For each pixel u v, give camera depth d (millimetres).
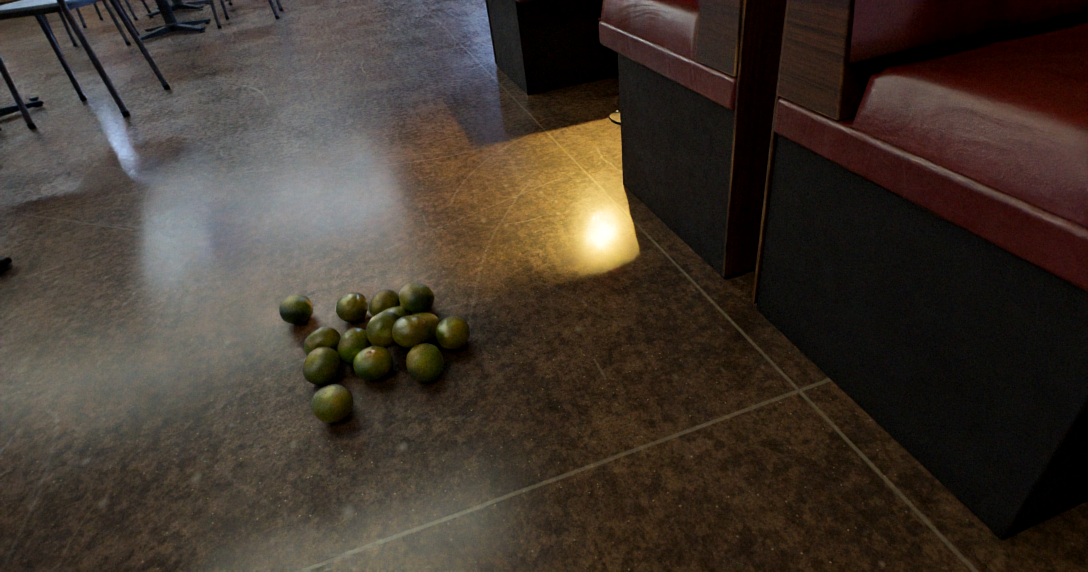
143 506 815
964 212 578
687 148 1105
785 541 681
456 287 1178
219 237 1467
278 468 845
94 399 1011
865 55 654
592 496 755
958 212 585
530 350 999
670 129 1150
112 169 1960
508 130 1881
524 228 1347
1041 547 646
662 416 852
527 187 1523
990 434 631
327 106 2306
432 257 1283
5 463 909
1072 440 562
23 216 1707
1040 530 662
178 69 3159
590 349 986
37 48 4254
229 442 896
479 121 1980
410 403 925
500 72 2456
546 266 1208
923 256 652
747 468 766
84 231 1579
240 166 1861
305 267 1303
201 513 795
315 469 837
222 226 1517
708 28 916
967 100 566
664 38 1071
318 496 799
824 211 788
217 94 2635
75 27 2301
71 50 4028
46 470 888
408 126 2012
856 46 658
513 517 742
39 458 910
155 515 800
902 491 718
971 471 670
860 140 682
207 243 1447
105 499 831
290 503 794
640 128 1284
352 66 2810
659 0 1091
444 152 1782
